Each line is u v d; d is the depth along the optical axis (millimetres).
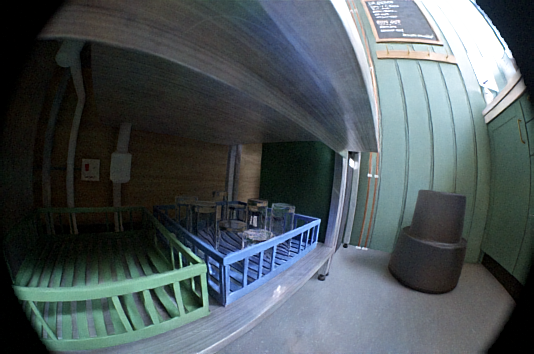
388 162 839
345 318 358
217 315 220
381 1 621
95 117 411
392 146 820
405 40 619
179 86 185
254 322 225
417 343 174
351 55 107
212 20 80
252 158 1224
